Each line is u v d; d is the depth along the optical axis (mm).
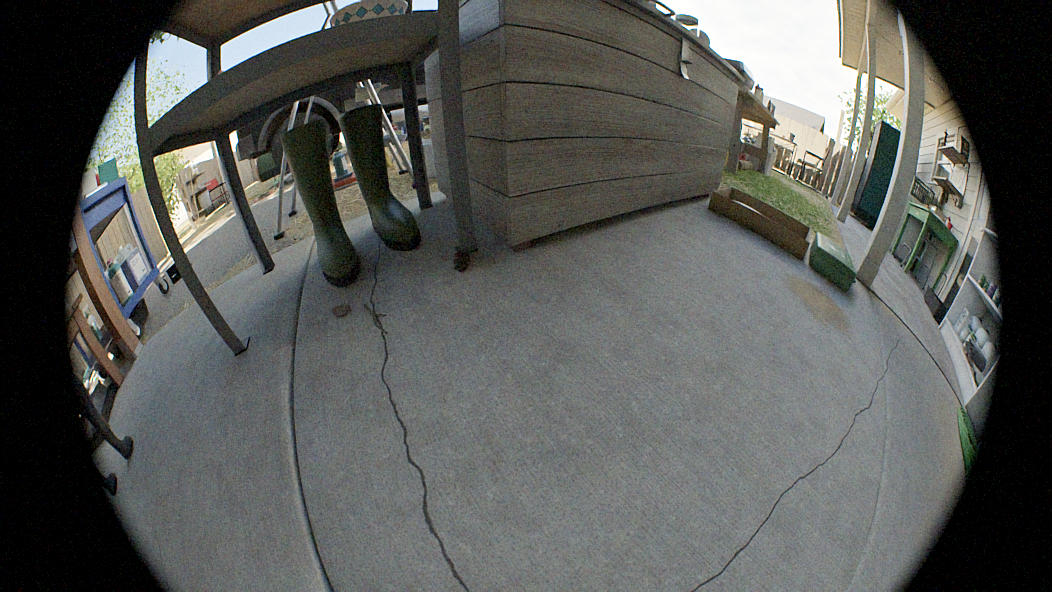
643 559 170
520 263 548
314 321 415
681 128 619
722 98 645
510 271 527
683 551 168
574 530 202
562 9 275
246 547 98
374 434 271
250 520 132
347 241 514
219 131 265
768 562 123
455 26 277
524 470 253
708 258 585
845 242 902
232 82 117
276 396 285
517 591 153
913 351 255
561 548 188
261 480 182
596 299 463
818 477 176
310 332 393
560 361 365
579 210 588
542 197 511
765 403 286
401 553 171
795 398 281
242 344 334
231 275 590
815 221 1072
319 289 492
